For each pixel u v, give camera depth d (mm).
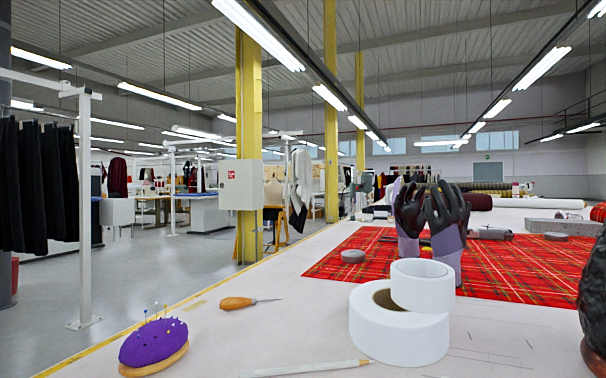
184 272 3102
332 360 336
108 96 13549
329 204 6437
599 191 11722
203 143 19442
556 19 8468
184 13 7972
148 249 4190
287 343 372
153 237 5103
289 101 16735
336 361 334
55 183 2002
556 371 312
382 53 10649
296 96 15808
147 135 15458
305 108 17581
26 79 1890
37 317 2097
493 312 451
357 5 7704
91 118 6406
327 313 455
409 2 7601
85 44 9560
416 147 15193
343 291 544
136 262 3514
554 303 478
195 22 7904
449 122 14612
